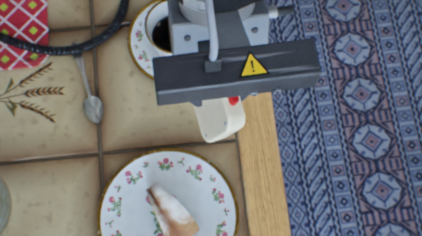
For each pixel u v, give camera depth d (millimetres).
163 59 514
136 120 1024
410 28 1695
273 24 1691
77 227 974
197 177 989
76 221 977
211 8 471
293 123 1615
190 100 526
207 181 986
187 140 1016
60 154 1006
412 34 1690
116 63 1050
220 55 498
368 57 1669
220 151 1012
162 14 1035
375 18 1701
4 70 1043
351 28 1692
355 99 1636
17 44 1037
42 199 985
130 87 1039
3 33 1044
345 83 1648
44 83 1038
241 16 574
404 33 1690
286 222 983
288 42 523
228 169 1004
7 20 1063
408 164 1591
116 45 1059
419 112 1630
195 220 972
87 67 1047
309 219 1548
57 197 987
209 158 1008
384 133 1612
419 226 1548
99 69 1047
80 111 1026
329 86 1645
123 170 983
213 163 1006
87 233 972
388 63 1666
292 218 1547
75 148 1009
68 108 1027
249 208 988
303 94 1637
